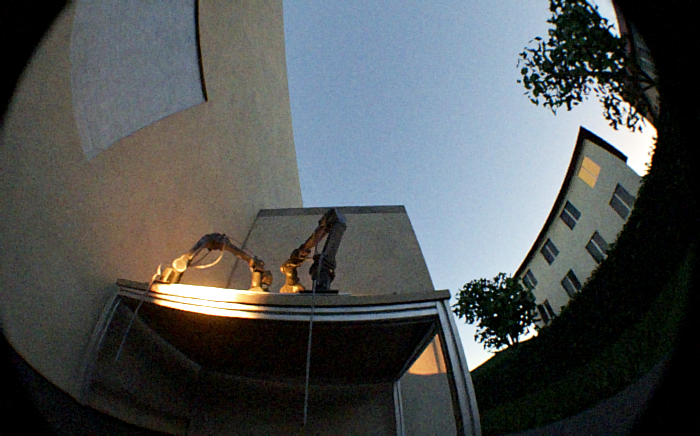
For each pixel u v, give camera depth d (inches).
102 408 12.57
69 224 16.90
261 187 118.58
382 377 48.21
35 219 8.69
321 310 25.25
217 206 72.92
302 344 33.69
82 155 18.38
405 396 46.56
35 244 8.61
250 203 103.58
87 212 21.33
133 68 25.22
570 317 107.46
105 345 20.90
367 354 37.01
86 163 19.78
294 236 98.95
